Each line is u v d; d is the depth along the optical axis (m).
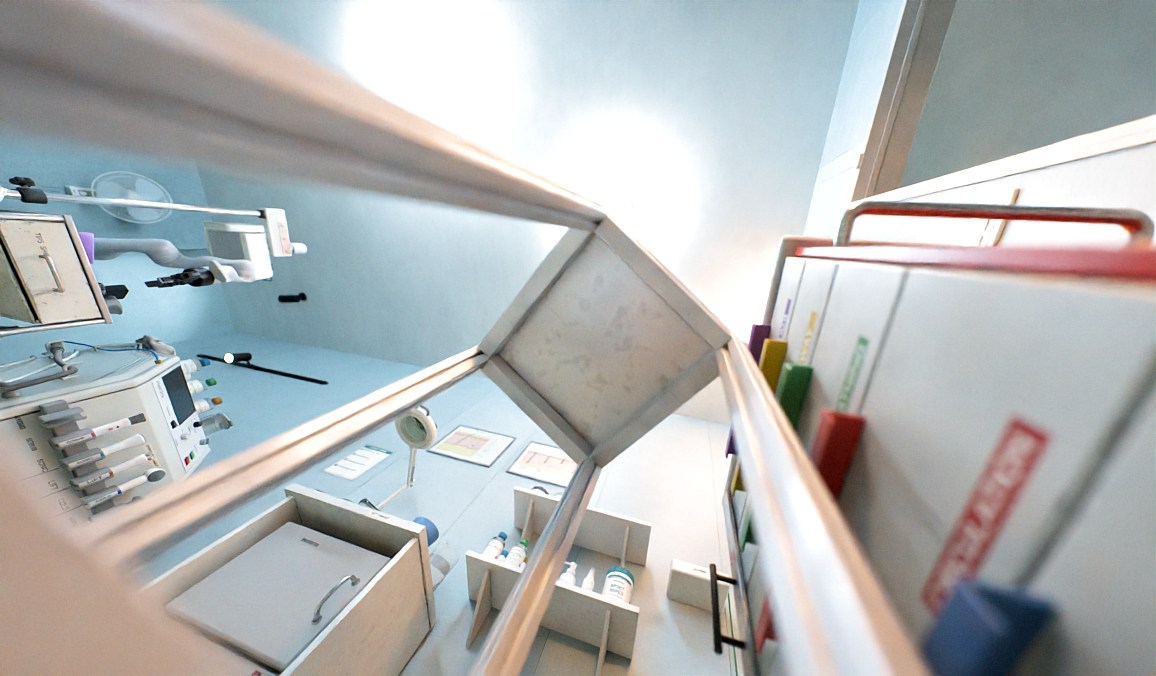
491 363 0.691
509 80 2.306
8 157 2.423
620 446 0.661
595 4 2.049
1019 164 0.713
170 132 0.102
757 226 2.142
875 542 0.254
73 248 0.972
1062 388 0.147
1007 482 0.164
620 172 2.276
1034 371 0.160
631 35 2.042
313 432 0.385
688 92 2.044
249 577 0.888
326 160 0.143
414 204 2.779
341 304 3.317
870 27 1.557
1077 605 0.132
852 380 0.319
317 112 0.127
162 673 0.063
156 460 1.177
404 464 1.892
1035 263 0.180
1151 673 0.110
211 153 0.113
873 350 0.293
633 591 1.285
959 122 1.756
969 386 0.194
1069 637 0.133
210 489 0.304
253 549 0.964
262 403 2.419
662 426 2.474
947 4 1.237
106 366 1.161
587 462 0.673
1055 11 1.564
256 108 0.113
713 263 2.275
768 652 0.425
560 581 1.082
